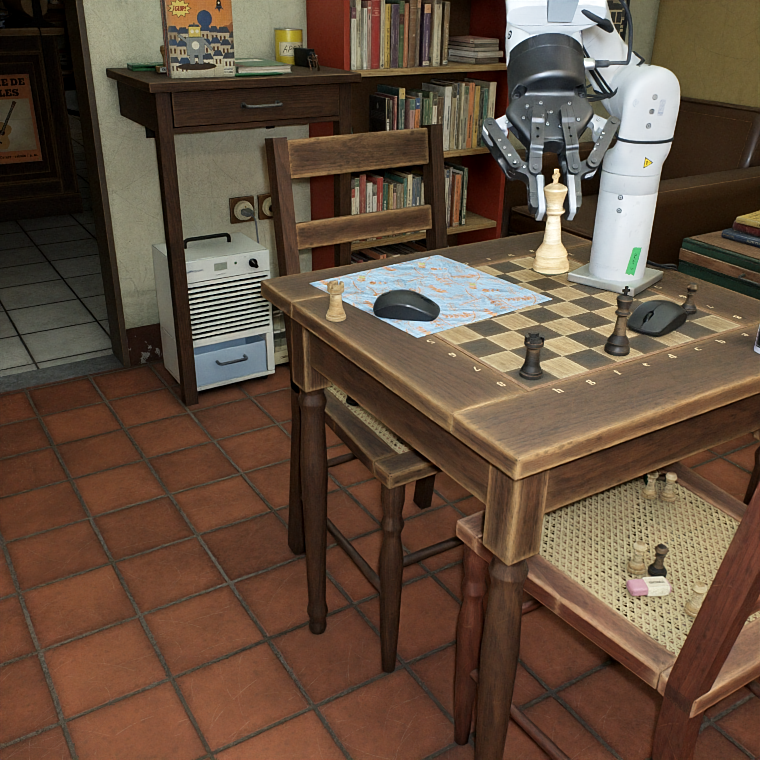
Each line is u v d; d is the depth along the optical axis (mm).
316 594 1627
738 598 854
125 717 1481
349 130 2483
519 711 1276
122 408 2532
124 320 2726
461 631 1321
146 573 1838
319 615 1647
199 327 2515
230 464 2252
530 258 1509
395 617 1518
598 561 1171
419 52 2705
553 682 1571
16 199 4379
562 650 1647
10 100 4192
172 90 2138
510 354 1120
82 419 2466
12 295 3399
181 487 2148
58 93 4297
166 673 1576
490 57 2835
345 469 2239
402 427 1165
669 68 3474
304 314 1257
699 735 1466
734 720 1497
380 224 1688
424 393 1012
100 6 2342
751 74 3168
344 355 1172
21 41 4118
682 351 1139
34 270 3688
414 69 2677
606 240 1343
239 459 2276
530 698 1535
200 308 2501
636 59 1280
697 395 1018
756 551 822
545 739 1230
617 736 1461
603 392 1021
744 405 1166
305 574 1843
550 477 991
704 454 2341
